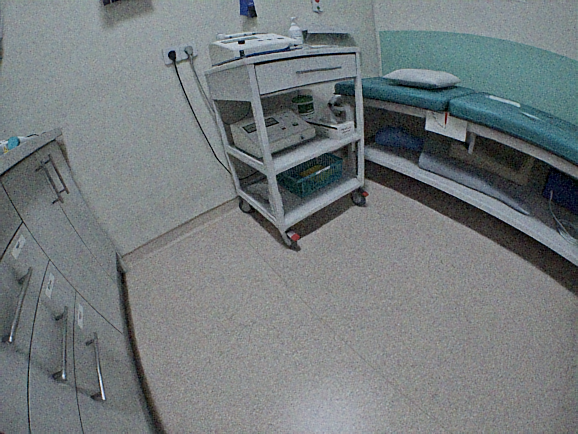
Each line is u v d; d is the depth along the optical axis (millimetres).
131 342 776
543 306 556
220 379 658
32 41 403
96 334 432
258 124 758
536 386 347
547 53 545
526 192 847
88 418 235
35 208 420
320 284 937
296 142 1023
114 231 1048
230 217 1403
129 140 930
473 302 707
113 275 860
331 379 623
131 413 382
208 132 1156
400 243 1035
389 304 804
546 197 757
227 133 1220
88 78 680
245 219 1364
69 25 492
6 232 264
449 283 806
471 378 491
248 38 811
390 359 636
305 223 1258
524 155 983
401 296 819
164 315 890
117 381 433
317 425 507
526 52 661
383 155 1331
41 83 535
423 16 1074
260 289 959
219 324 841
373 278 913
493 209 809
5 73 372
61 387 227
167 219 1218
